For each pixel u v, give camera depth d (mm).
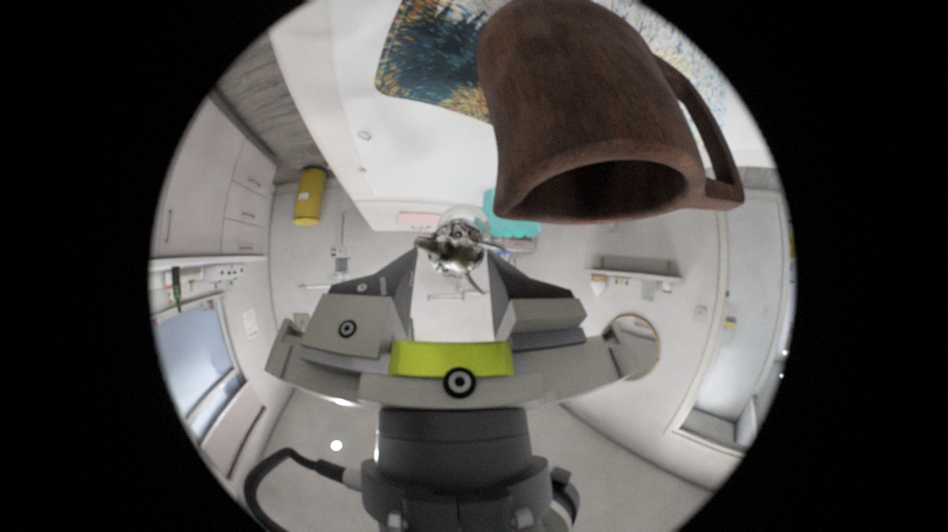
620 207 95
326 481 480
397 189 467
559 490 51
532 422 1420
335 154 232
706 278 491
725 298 347
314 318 59
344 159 258
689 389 473
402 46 65
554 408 1573
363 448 956
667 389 646
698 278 549
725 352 497
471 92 145
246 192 465
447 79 121
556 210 112
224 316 503
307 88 69
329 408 1289
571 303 80
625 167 85
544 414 1508
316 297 1513
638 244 974
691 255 591
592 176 106
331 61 51
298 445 661
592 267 1384
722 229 337
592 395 1275
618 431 912
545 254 1919
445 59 91
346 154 243
